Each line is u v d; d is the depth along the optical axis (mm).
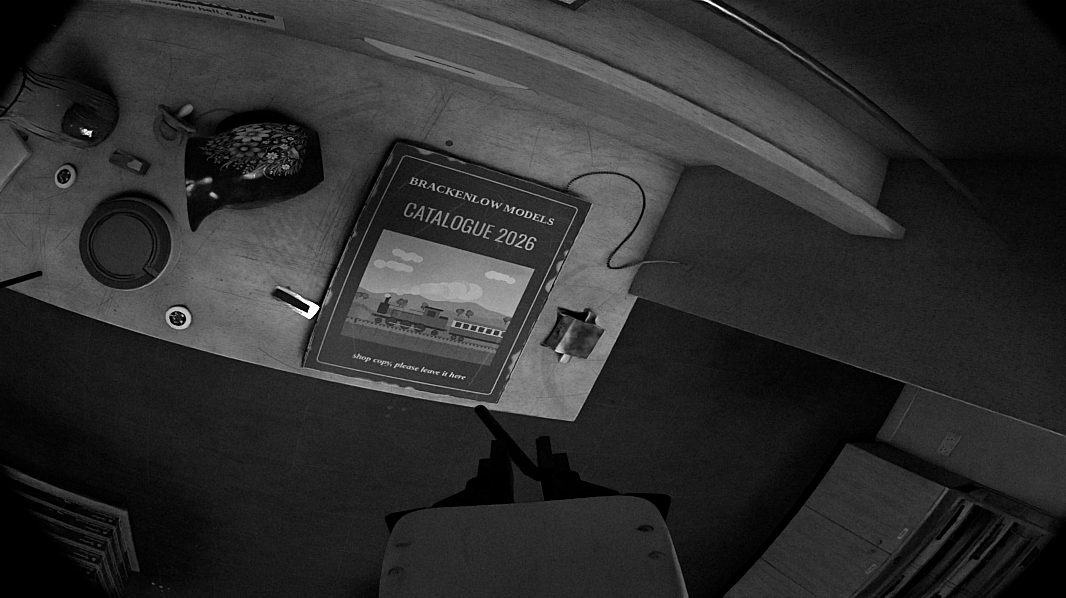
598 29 252
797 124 315
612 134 577
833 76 152
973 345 254
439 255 520
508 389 616
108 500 1025
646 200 624
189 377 1147
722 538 2073
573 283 615
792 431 2017
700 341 1694
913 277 314
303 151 401
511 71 242
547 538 154
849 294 362
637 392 1651
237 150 369
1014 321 232
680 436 1772
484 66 243
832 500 1998
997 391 226
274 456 1274
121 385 1069
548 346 604
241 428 1225
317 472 1330
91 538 807
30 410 940
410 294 518
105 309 424
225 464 1221
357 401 1334
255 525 1283
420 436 1422
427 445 1436
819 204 325
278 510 1305
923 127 276
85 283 409
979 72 179
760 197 492
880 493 1799
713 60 281
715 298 501
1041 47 128
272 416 1254
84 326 1001
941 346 276
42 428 961
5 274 358
